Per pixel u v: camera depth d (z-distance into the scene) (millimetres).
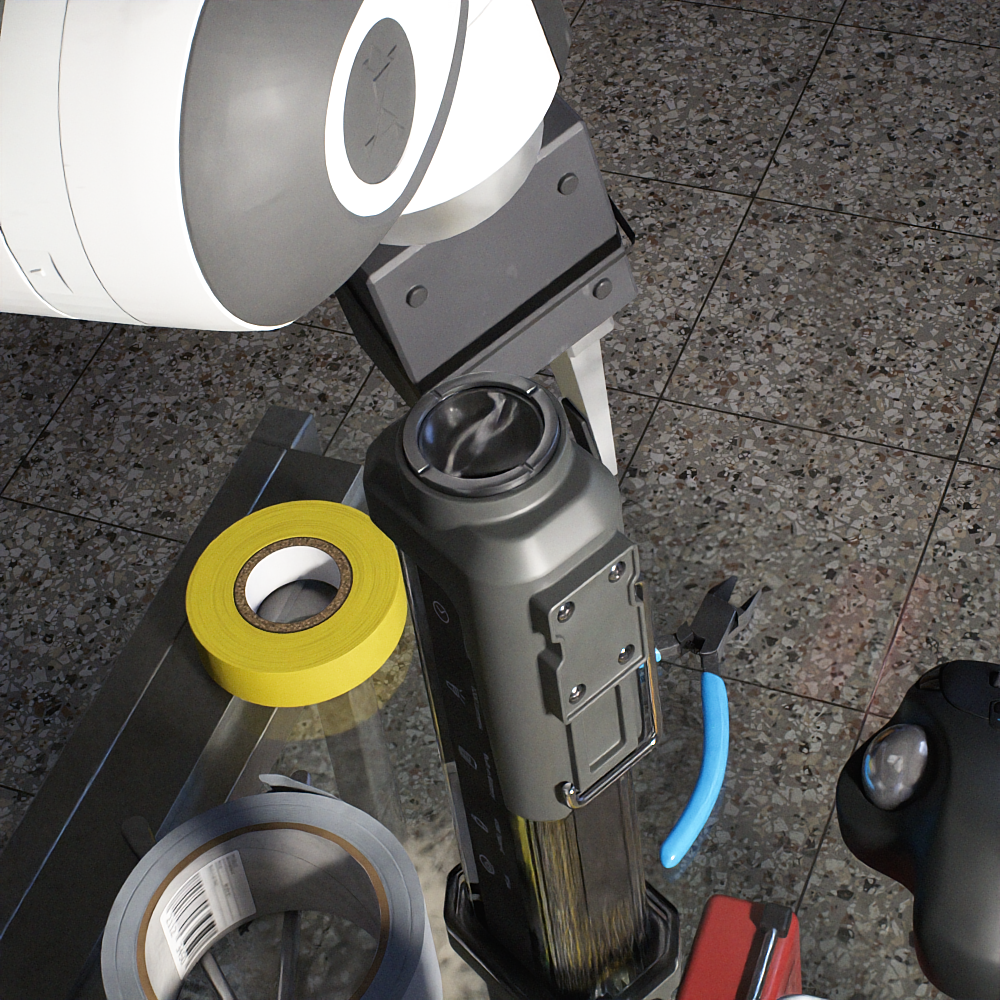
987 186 2548
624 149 2662
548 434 513
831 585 2209
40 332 2579
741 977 1023
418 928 798
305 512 976
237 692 938
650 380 2416
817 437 2335
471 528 509
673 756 2102
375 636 931
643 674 2167
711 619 927
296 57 479
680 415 2378
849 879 1995
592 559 513
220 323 509
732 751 2097
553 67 625
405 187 522
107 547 2354
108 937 810
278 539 967
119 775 933
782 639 2174
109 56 475
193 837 833
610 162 2650
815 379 2388
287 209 489
